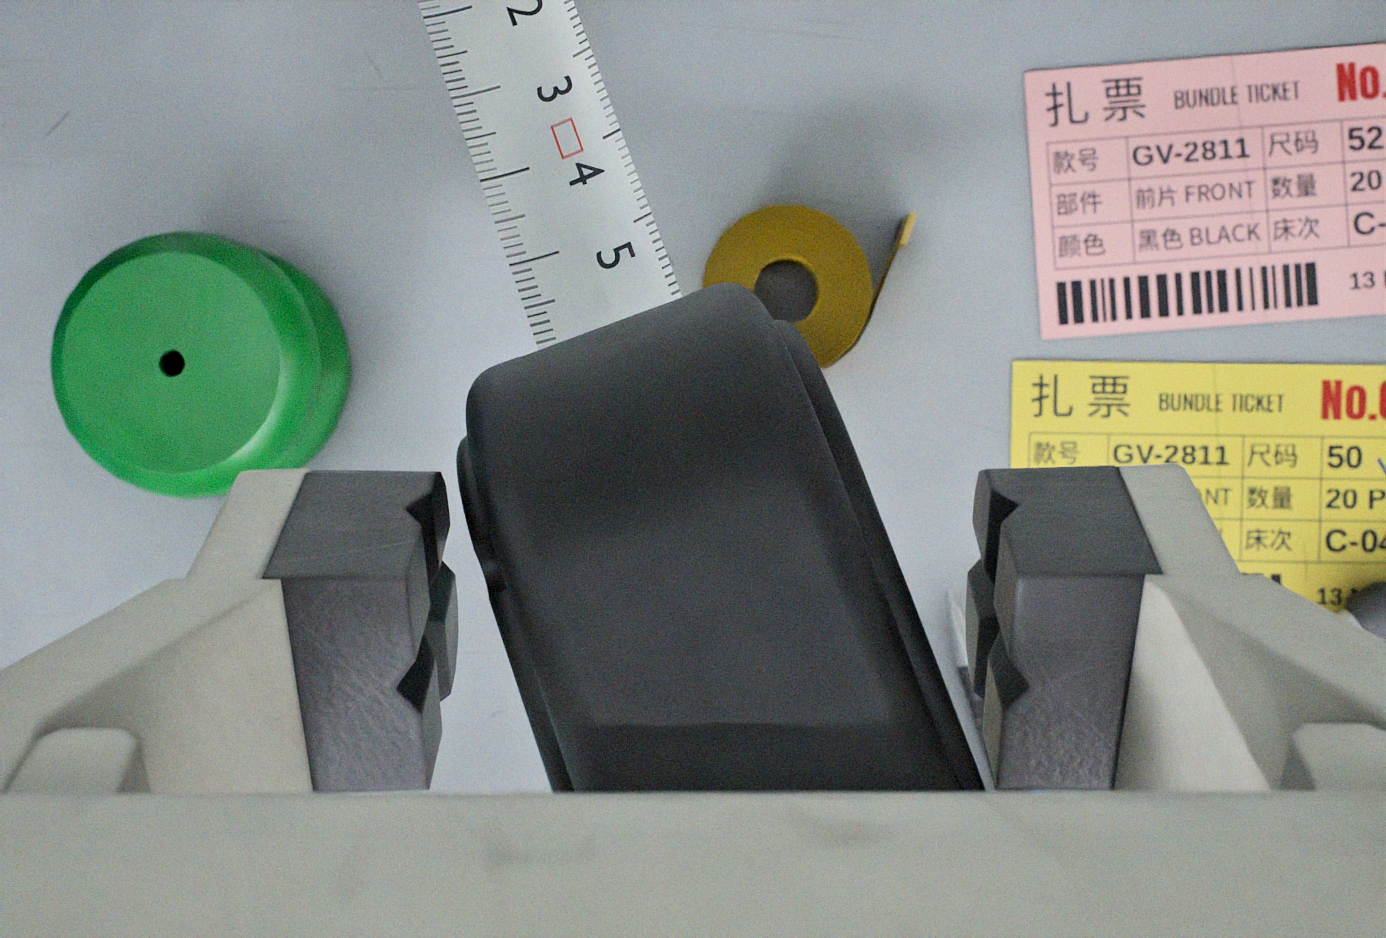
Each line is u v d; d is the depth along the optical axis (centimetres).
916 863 7.0
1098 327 40.8
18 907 6.9
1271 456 40.8
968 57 40.7
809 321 39.4
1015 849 7.1
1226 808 7.4
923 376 41.0
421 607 11.3
